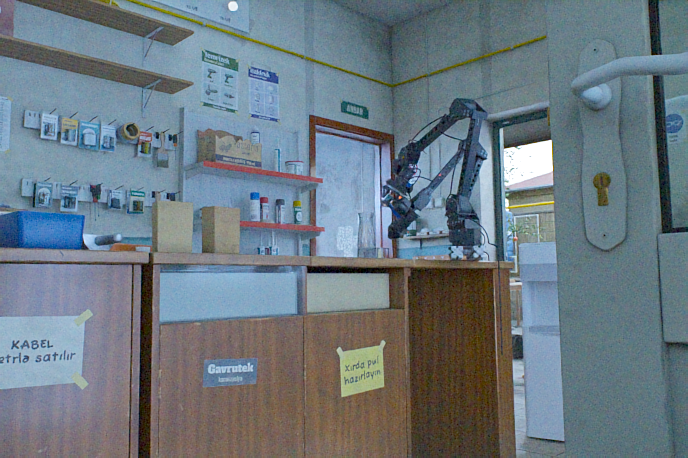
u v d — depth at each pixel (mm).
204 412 1562
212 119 4104
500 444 2506
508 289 2639
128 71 3505
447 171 2866
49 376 1306
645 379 558
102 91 3617
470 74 4899
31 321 1289
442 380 2728
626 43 587
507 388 2575
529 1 4548
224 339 1620
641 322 563
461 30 4987
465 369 2643
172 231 1645
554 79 639
